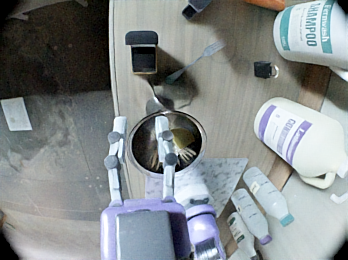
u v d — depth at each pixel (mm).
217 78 344
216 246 315
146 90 329
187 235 88
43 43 844
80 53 956
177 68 319
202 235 359
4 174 1256
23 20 703
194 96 355
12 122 1025
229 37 303
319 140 226
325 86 309
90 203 1677
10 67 831
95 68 1031
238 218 619
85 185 1527
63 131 1200
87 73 1034
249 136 446
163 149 136
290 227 427
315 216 333
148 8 252
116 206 98
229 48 315
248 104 392
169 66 314
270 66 292
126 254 59
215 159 452
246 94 377
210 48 306
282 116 324
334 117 302
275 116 343
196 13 270
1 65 790
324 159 223
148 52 283
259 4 256
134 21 259
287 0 269
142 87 324
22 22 707
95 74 1051
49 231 1926
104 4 833
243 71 346
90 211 1753
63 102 1089
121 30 263
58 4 743
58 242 2140
